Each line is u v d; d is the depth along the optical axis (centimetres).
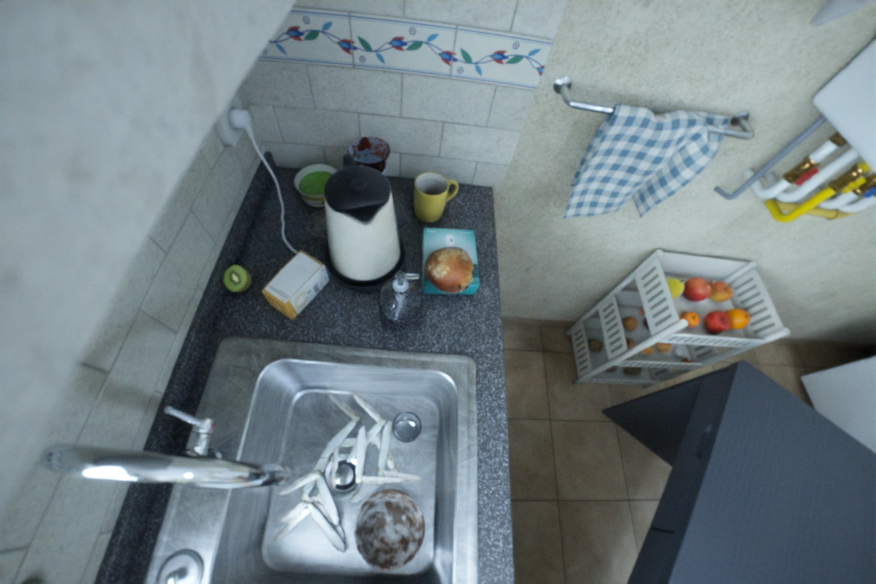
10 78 5.9
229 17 12.8
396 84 69.2
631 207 97.6
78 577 39.0
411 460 73.9
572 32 58.8
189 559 46.7
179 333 57.4
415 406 79.8
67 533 37.5
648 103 69.5
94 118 7.8
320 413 76.7
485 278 77.8
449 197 84.4
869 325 161.2
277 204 82.2
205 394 58.9
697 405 94.8
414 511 65.8
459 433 60.7
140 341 48.3
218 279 66.0
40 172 6.7
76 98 7.3
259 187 80.1
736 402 83.9
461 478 57.1
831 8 50.1
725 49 58.9
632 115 63.7
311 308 69.8
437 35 60.5
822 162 78.7
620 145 70.0
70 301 7.7
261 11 15.2
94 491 41.2
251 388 60.5
